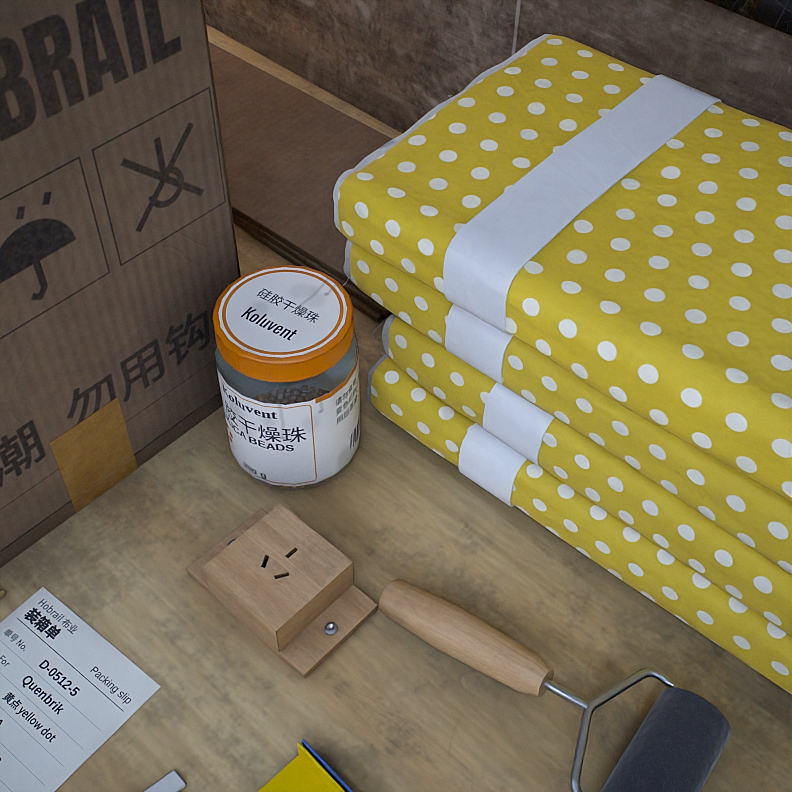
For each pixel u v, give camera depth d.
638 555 0.602
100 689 0.589
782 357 0.493
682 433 0.504
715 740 0.539
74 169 0.520
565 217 0.554
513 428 0.612
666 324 0.505
